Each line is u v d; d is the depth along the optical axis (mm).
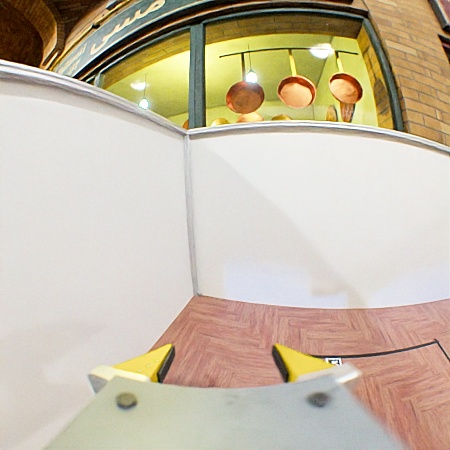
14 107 119
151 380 59
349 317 581
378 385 254
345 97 720
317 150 553
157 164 534
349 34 512
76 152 269
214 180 698
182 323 643
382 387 240
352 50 644
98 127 307
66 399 175
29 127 161
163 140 548
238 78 1818
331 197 575
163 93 2094
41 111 173
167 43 791
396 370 267
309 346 486
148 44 728
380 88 542
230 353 498
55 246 243
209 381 393
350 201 554
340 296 638
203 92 736
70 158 259
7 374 84
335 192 567
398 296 542
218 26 667
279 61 1391
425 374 184
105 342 333
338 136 515
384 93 525
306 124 526
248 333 585
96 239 338
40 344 176
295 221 637
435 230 428
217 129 626
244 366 443
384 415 154
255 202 668
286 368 69
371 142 476
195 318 676
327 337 508
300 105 825
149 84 1791
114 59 824
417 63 276
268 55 1309
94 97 269
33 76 119
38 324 185
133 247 455
